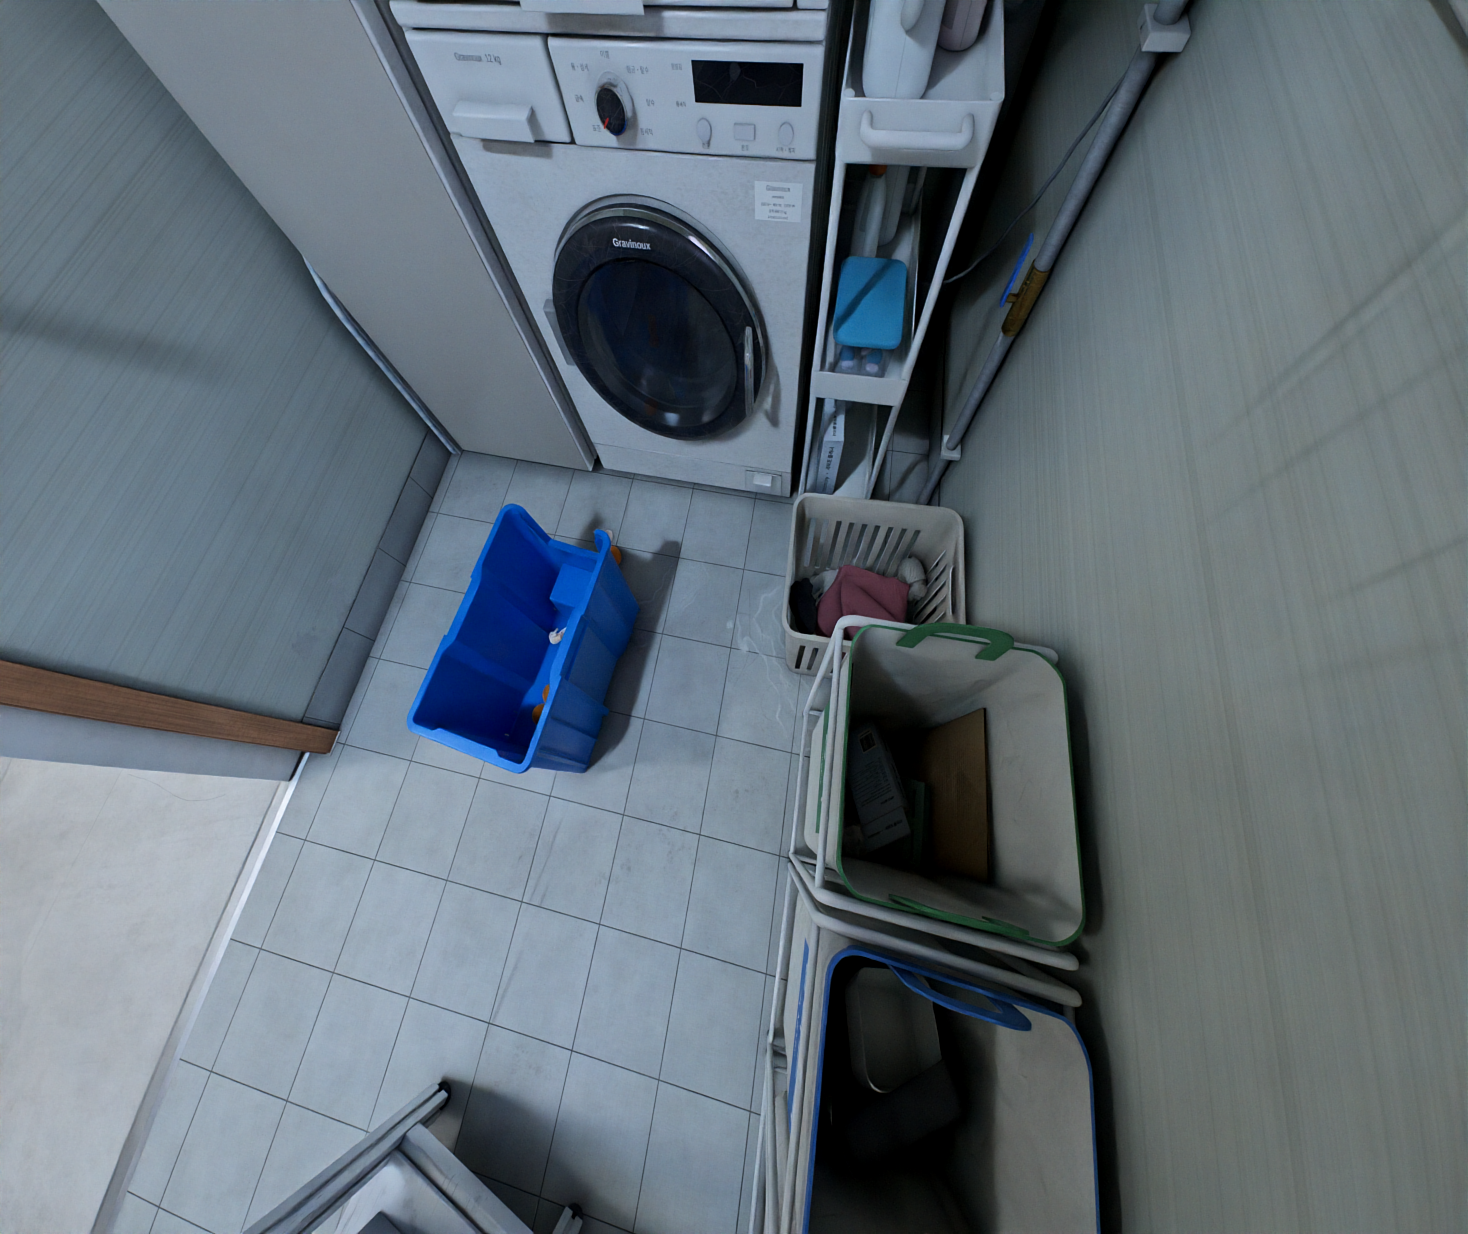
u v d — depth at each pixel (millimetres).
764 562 1270
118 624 802
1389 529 274
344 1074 976
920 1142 538
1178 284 468
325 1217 689
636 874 1051
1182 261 467
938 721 812
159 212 791
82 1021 1042
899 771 982
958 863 677
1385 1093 242
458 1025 987
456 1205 788
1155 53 521
